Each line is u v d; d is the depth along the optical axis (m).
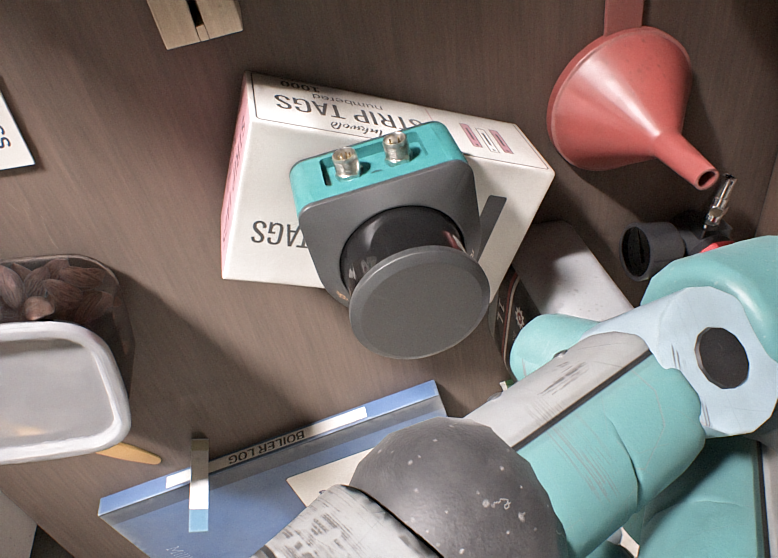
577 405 0.076
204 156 0.357
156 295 0.411
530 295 0.395
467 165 0.275
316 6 0.318
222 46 0.321
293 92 0.325
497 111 0.377
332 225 0.275
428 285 0.256
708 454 0.096
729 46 0.381
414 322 0.268
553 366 0.083
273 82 0.328
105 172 0.351
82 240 0.375
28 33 0.300
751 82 0.401
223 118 0.345
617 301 0.370
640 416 0.076
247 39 0.322
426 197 0.275
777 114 0.421
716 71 0.390
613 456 0.073
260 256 0.334
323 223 0.275
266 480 0.535
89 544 0.569
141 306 0.414
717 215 0.430
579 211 0.439
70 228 0.368
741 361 0.084
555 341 0.145
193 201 0.373
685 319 0.084
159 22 0.280
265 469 0.525
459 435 0.071
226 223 0.340
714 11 0.365
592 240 0.459
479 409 0.081
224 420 0.501
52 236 0.369
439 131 0.295
